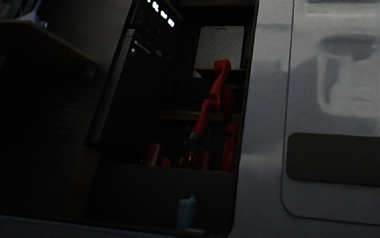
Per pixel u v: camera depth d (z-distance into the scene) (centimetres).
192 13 339.6
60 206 125.1
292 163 105.0
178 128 248.3
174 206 131.4
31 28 118.2
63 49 134.7
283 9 133.4
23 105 148.5
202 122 193.9
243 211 104.1
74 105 144.5
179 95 315.7
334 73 118.0
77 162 132.9
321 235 98.3
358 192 100.2
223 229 125.0
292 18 131.8
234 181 111.1
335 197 100.7
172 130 248.2
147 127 172.5
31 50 139.1
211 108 198.4
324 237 98.0
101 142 139.2
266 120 114.3
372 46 120.3
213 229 125.5
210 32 347.5
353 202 99.4
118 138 149.9
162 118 249.9
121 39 160.1
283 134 111.3
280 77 120.5
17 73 157.3
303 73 119.1
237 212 104.3
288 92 116.8
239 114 242.0
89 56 142.8
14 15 160.1
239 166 112.8
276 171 106.9
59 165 132.8
